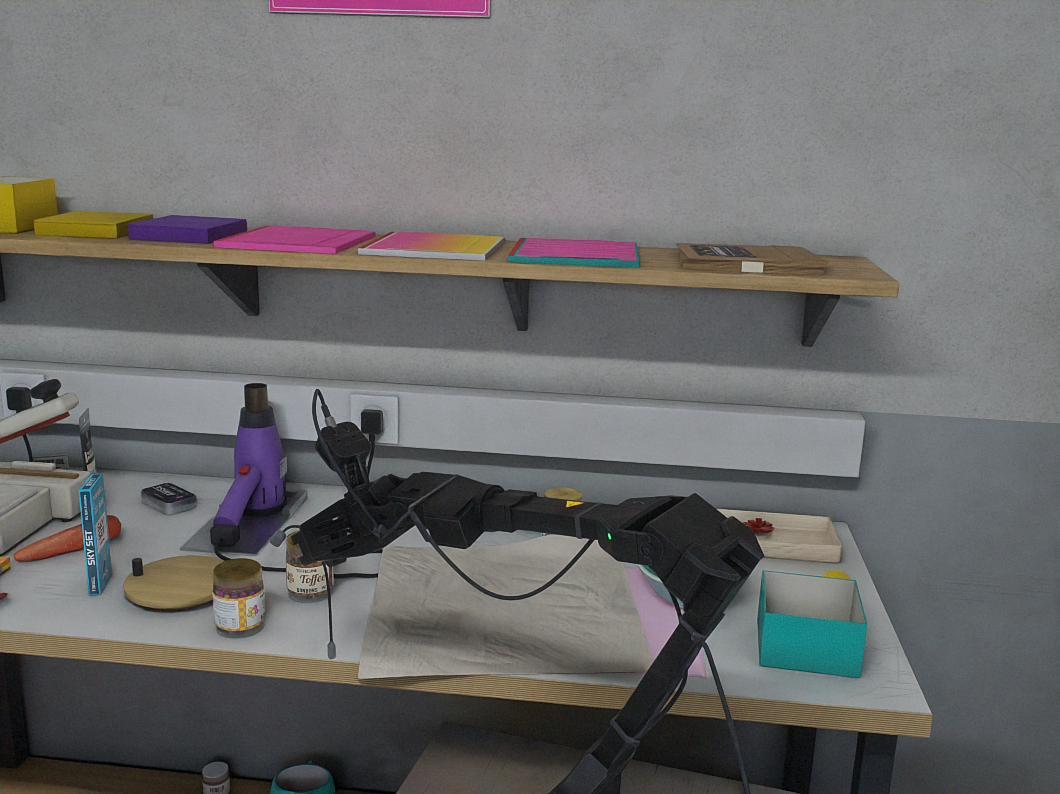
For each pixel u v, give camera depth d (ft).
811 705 4.062
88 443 5.742
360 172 5.637
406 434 5.831
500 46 5.374
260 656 4.295
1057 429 5.576
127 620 4.529
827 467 5.599
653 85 5.338
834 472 5.602
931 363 5.558
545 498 3.219
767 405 5.725
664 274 4.796
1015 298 5.416
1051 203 5.269
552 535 5.316
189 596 4.608
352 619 4.598
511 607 4.741
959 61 5.139
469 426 5.774
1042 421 5.573
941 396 5.600
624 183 5.489
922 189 5.323
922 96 5.203
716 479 5.876
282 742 6.703
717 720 6.292
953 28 5.102
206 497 5.906
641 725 3.120
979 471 5.687
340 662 4.258
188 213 5.813
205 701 6.686
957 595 5.897
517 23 5.333
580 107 5.410
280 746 6.713
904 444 5.695
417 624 4.565
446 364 5.878
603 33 5.298
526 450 5.774
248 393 5.527
